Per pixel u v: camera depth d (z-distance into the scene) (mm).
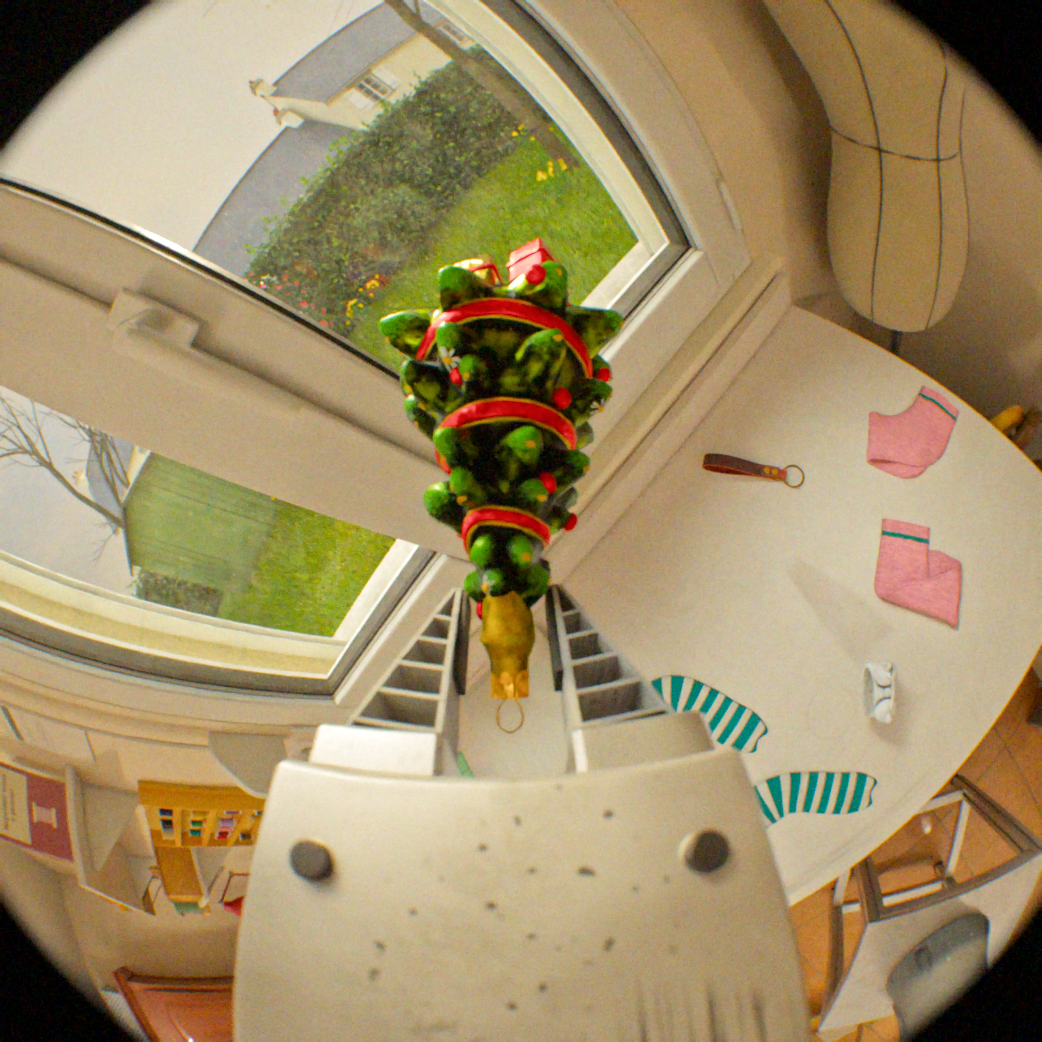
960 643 226
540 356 101
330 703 510
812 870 243
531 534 107
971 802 313
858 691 300
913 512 304
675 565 493
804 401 426
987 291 237
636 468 508
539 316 106
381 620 481
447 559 439
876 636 305
